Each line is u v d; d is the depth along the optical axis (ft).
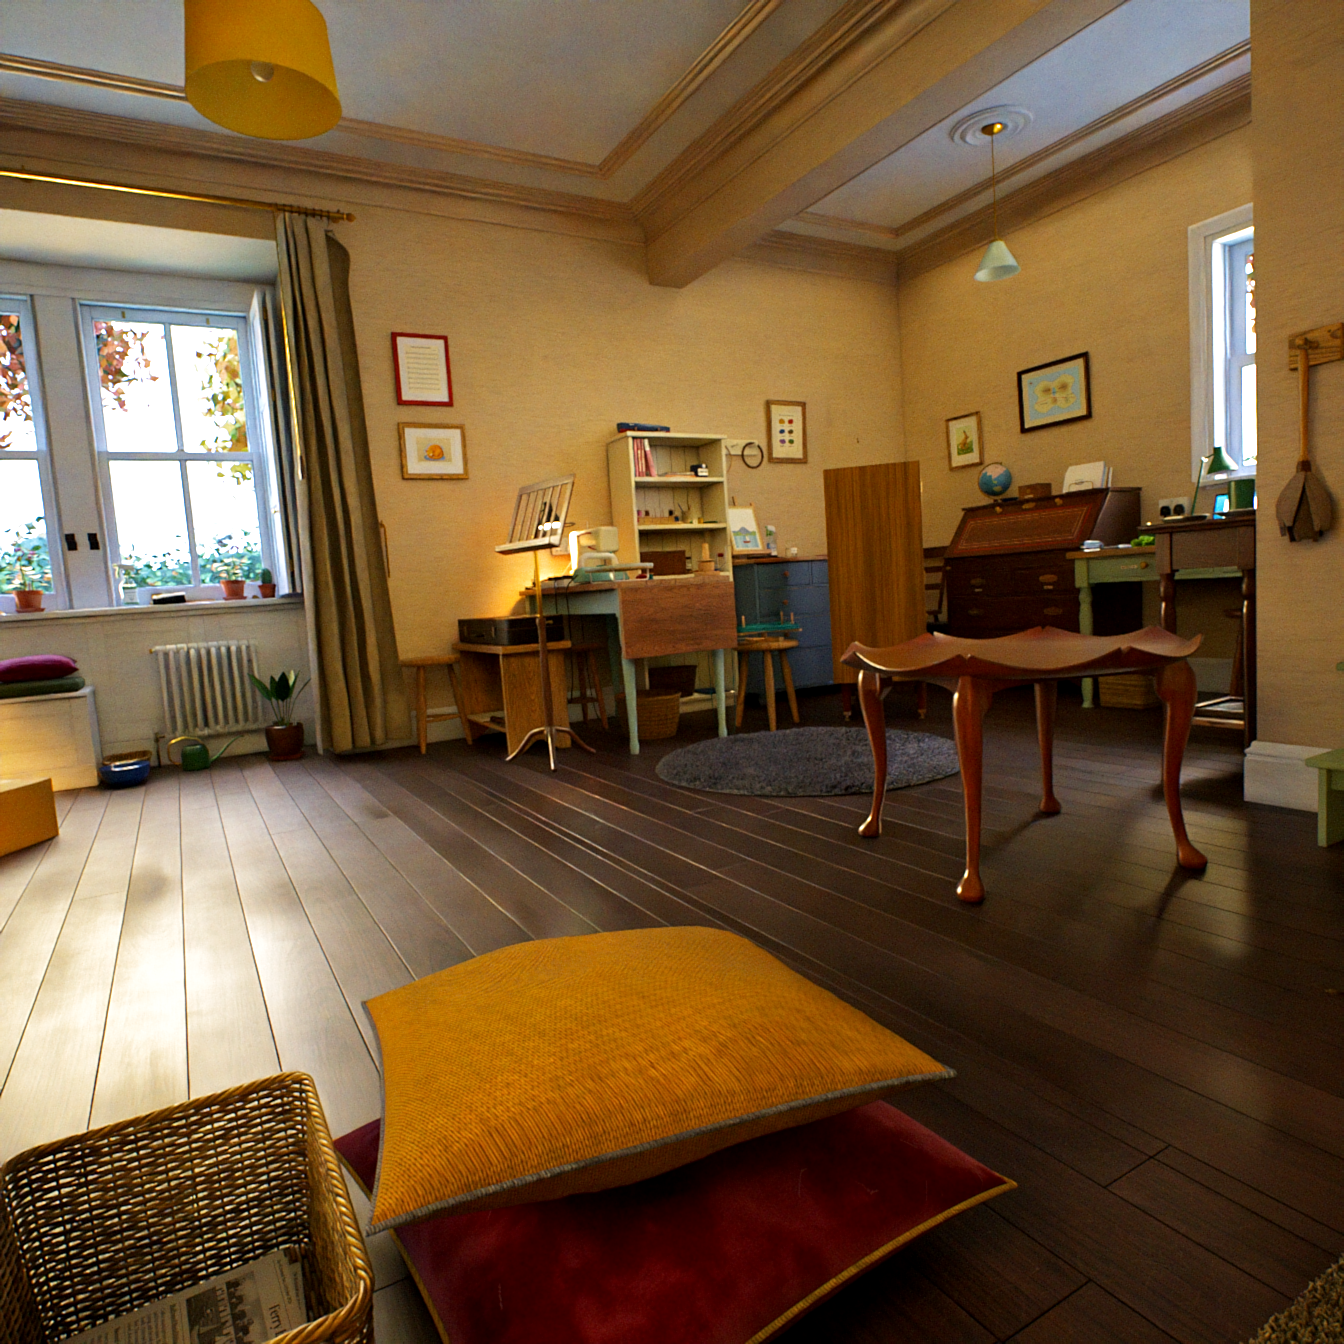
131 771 12.549
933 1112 3.716
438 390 14.571
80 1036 4.927
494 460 15.162
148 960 5.990
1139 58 11.815
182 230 12.673
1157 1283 2.746
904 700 15.914
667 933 3.485
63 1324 2.802
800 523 18.529
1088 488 15.266
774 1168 2.779
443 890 7.066
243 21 7.254
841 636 13.704
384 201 14.024
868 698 7.532
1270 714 7.832
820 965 5.220
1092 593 14.610
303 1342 1.995
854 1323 2.682
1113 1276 2.787
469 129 12.525
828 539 13.586
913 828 7.895
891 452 19.704
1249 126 13.091
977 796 6.078
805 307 18.308
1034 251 16.489
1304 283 7.230
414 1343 2.716
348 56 10.655
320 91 8.383
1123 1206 3.089
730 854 7.503
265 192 13.173
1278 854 6.550
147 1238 2.930
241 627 14.816
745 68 11.493
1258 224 7.479
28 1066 4.618
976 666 5.851
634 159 13.743
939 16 10.103
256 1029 4.881
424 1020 2.948
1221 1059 3.947
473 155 13.095
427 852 8.189
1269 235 7.415
